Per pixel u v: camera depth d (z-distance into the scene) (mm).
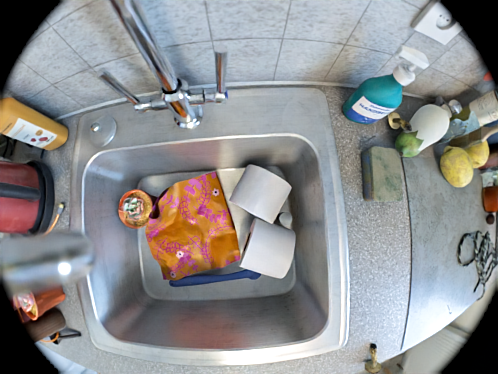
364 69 263
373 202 286
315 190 309
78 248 60
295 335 269
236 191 362
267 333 283
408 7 123
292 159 381
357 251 275
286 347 248
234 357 243
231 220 431
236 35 201
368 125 305
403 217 285
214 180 430
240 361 241
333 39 206
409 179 292
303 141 303
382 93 217
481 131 214
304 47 225
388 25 163
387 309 261
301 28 191
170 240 413
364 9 148
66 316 237
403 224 283
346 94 312
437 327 251
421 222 282
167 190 413
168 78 186
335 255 271
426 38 161
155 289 413
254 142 317
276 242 335
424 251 275
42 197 243
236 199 349
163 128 289
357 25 175
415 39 171
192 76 273
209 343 261
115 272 325
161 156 339
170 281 406
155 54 147
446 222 284
